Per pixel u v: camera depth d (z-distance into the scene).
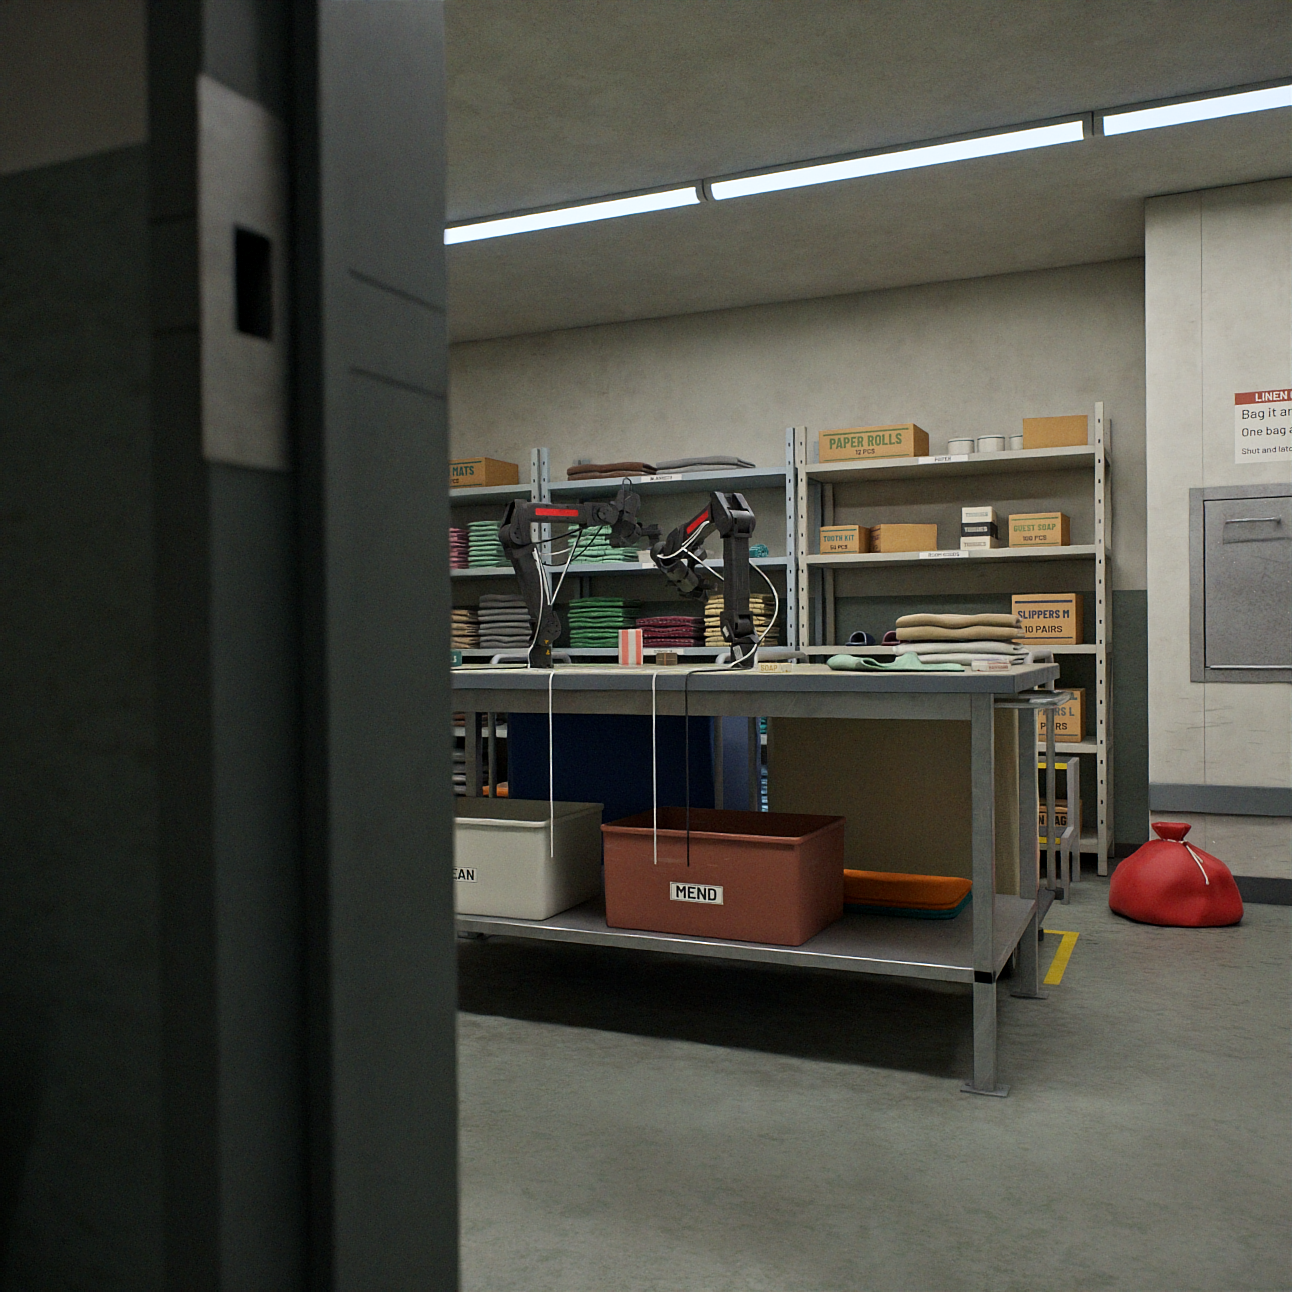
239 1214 0.403
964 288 5.313
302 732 0.432
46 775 0.438
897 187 4.207
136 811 0.420
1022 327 5.217
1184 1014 3.000
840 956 2.620
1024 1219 1.962
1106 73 3.364
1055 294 5.161
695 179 4.113
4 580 0.445
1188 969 3.397
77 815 0.432
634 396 5.956
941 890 3.045
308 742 0.430
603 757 3.826
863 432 5.125
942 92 3.472
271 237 0.418
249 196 0.408
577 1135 2.311
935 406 5.370
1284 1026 2.901
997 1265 1.820
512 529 3.198
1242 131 3.766
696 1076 2.614
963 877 3.383
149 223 0.414
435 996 0.506
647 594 5.942
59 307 0.432
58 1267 0.439
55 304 0.433
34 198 0.436
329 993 0.428
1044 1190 2.063
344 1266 0.433
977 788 2.499
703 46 3.185
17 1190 0.447
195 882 0.397
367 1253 0.464
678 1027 2.942
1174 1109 2.405
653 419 5.917
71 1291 0.436
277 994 0.420
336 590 0.431
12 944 0.446
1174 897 3.893
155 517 0.402
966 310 5.311
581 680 2.804
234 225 0.405
